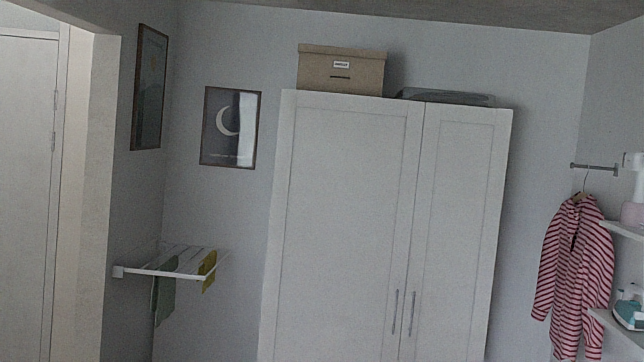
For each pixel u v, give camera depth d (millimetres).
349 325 2834
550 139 3326
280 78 3364
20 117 2921
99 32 2531
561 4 2636
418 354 2830
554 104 3311
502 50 3301
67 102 2909
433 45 3315
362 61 2804
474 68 3315
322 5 3165
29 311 2993
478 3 2771
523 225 3367
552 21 3013
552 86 3304
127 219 2887
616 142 2837
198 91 3389
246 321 3477
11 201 2955
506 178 3352
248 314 3473
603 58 3081
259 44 3355
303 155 2783
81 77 2897
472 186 2761
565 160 3331
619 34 2920
